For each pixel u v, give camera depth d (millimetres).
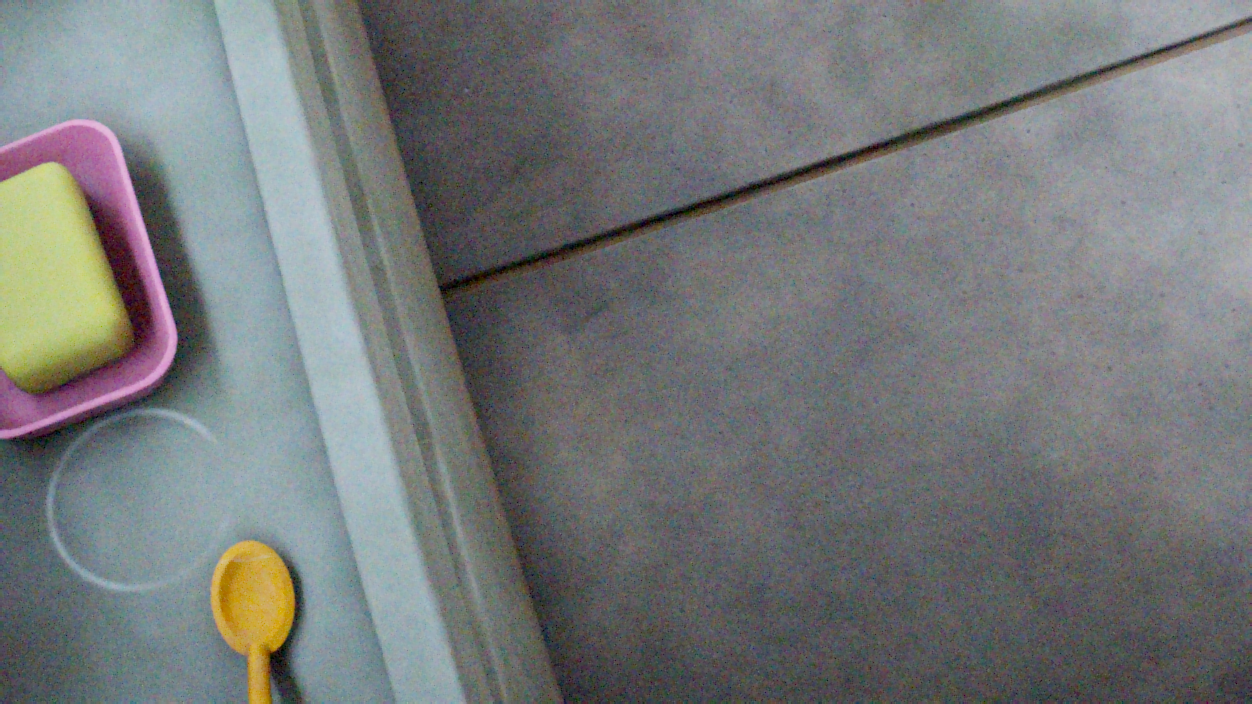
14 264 995
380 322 1054
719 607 1753
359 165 1654
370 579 932
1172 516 1744
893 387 1821
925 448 1794
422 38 2017
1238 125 1890
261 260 1022
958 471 1782
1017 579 1736
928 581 1744
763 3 1995
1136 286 1836
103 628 948
